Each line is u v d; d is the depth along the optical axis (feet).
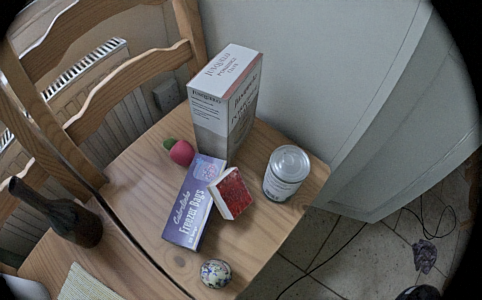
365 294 2.371
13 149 1.038
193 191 1.416
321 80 1.288
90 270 1.252
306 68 1.304
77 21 0.870
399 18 0.660
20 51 1.106
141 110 2.018
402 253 2.612
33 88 0.834
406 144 1.328
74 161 1.283
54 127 1.058
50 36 0.788
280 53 1.357
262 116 1.965
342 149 1.553
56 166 1.173
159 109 2.667
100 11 0.943
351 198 2.249
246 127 1.663
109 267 1.281
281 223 1.470
